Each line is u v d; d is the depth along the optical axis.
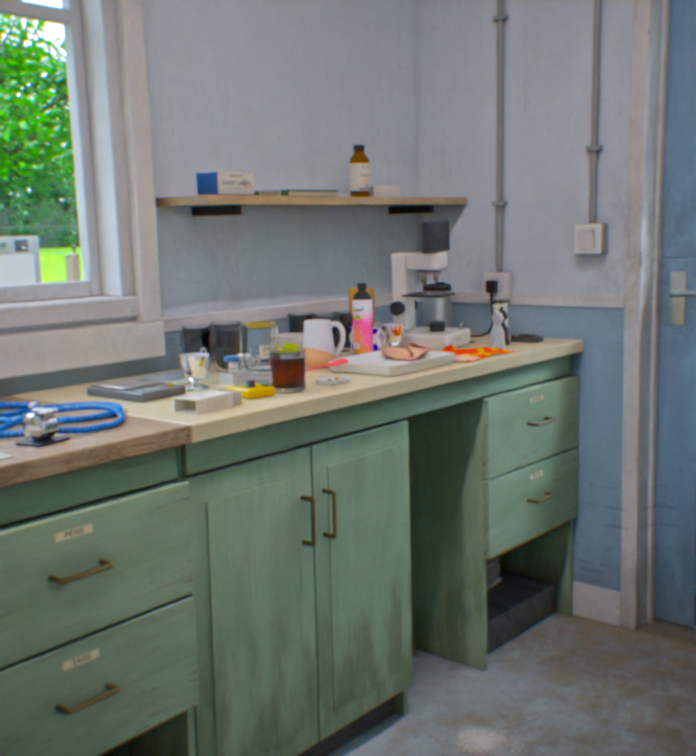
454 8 3.225
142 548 1.840
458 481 2.802
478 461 2.749
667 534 3.099
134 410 2.058
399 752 2.415
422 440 2.865
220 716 2.050
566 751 2.407
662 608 3.143
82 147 2.479
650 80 2.865
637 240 2.923
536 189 3.115
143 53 2.465
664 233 2.983
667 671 2.816
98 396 2.234
